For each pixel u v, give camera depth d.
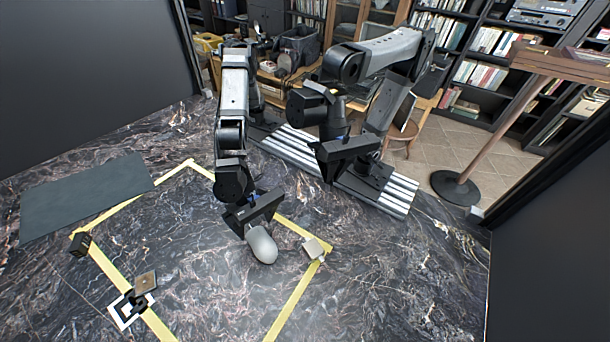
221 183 0.448
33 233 0.631
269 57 2.224
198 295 0.548
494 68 2.133
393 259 0.636
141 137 0.948
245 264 0.605
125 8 0.829
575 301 0.364
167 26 0.968
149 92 1.020
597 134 0.465
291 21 3.032
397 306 0.554
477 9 1.966
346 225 0.705
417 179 1.883
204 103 1.161
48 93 0.758
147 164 0.842
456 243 0.682
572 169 0.512
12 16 0.635
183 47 1.054
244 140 0.501
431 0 2.097
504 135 2.392
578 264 0.389
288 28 3.042
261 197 0.524
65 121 0.824
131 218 0.683
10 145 0.736
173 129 0.997
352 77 0.425
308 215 0.723
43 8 0.674
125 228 0.659
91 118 0.884
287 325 0.515
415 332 0.519
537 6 1.765
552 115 2.000
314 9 2.689
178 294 0.547
